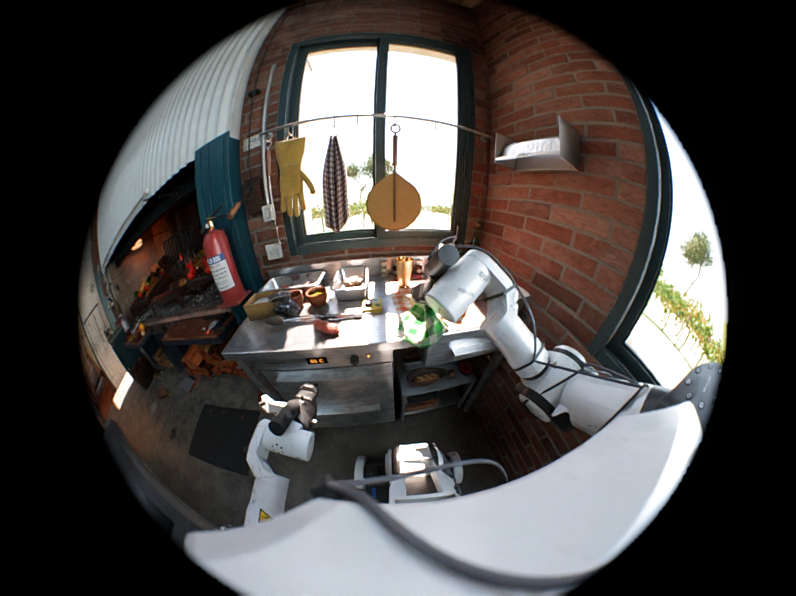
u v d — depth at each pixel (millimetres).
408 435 994
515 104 334
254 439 204
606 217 243
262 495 128
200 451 500
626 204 160
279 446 222
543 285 552
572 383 180
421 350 675
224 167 357
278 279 769
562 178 342
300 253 787
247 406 992
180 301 766
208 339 662
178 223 892
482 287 250
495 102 419
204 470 401
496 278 244
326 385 644
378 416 901
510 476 644
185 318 737
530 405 216
